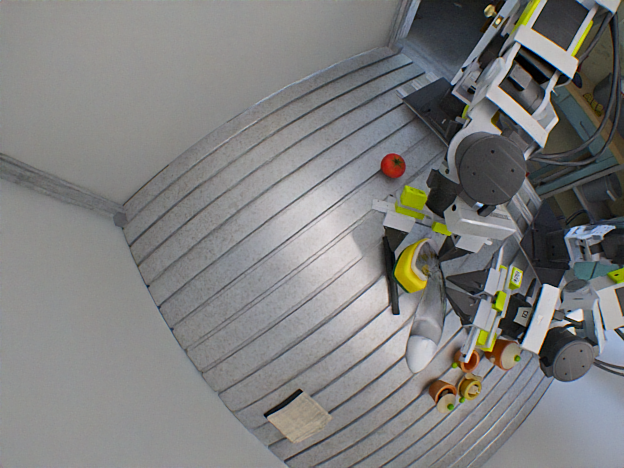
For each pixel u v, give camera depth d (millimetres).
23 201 188
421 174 488
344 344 406
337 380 390
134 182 442
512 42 134
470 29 1859
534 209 478
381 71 563
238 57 369
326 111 521
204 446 239
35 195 216
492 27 514
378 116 523
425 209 266
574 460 169
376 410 372
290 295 427
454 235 286
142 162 418
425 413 372
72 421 112
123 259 395
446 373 388
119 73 231
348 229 469
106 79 222
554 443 228
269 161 498
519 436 311
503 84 148
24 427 71
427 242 323
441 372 389
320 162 489
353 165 489
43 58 128
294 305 423
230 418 347
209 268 447
